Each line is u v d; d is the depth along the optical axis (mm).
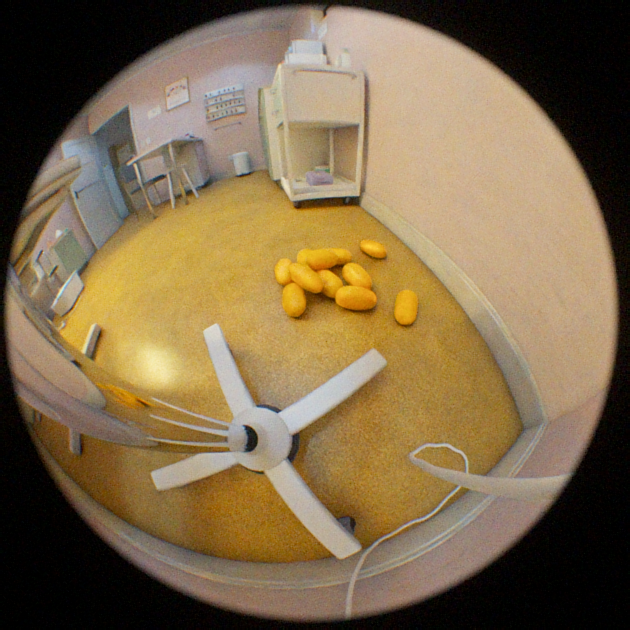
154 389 348
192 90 805
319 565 106
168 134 1225
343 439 297
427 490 202
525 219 187
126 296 591
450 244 477
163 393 344
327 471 259
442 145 321
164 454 250
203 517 171
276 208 982
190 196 1700
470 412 287
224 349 317
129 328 474
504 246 280
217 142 1663
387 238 724
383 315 472
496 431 235
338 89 409
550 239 133
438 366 371
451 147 295
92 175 776
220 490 222
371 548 122
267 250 685
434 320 454
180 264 686
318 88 401
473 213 345
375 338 431
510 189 193
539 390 188
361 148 683
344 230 766
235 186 1586
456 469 214
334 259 525
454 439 259
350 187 878
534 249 189
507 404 267
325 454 280
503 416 251
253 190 1349
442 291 522
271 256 657
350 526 160
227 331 459
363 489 229
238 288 558
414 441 276
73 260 804
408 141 440
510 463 139
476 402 297
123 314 520
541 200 117
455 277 482
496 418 256
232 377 284
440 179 406
